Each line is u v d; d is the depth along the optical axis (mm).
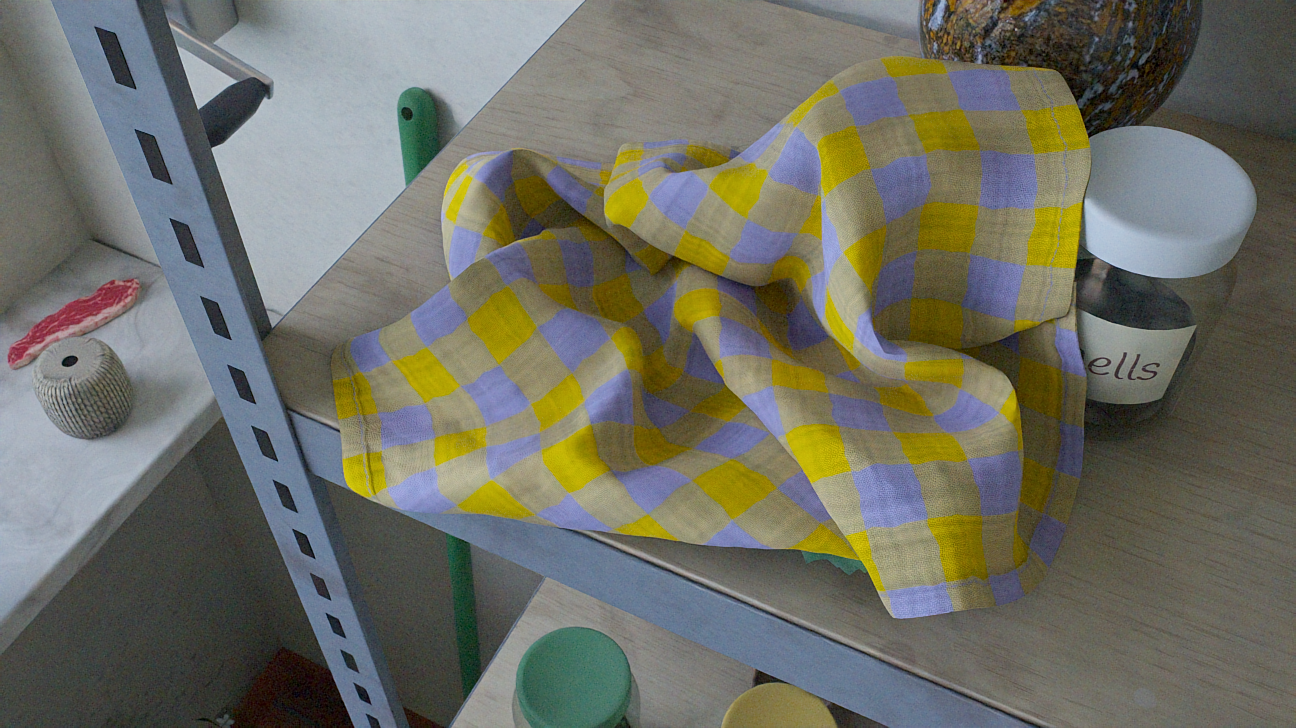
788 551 441
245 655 1843
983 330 452
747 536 412
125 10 350
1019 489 416
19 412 1120
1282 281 529
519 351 460
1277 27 580
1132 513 450
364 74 904
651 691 889
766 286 521
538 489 429
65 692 1487
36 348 1160
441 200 568
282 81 954
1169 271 407
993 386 432
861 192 421
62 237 1242
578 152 590
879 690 425
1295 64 588
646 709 880
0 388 1140
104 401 1070
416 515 498
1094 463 466
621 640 917
